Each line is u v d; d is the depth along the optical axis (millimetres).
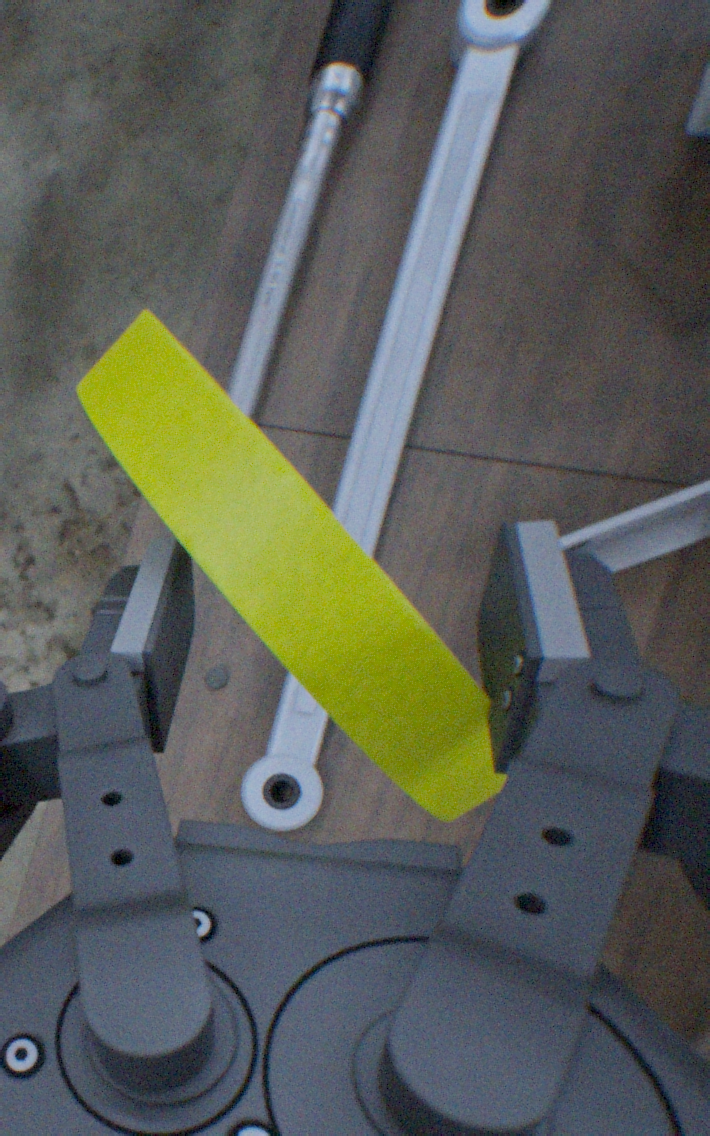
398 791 382
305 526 115
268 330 395
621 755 86
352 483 381
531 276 376
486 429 378
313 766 395
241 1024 76
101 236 1370
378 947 78
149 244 1342
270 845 91
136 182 1355
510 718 108
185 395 125
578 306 369
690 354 354
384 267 396
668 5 365
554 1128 64
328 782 392
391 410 375
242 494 118
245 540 119
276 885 86
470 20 372
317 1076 71
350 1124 68
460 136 372
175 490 124
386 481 376
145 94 1358
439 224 373
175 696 141
